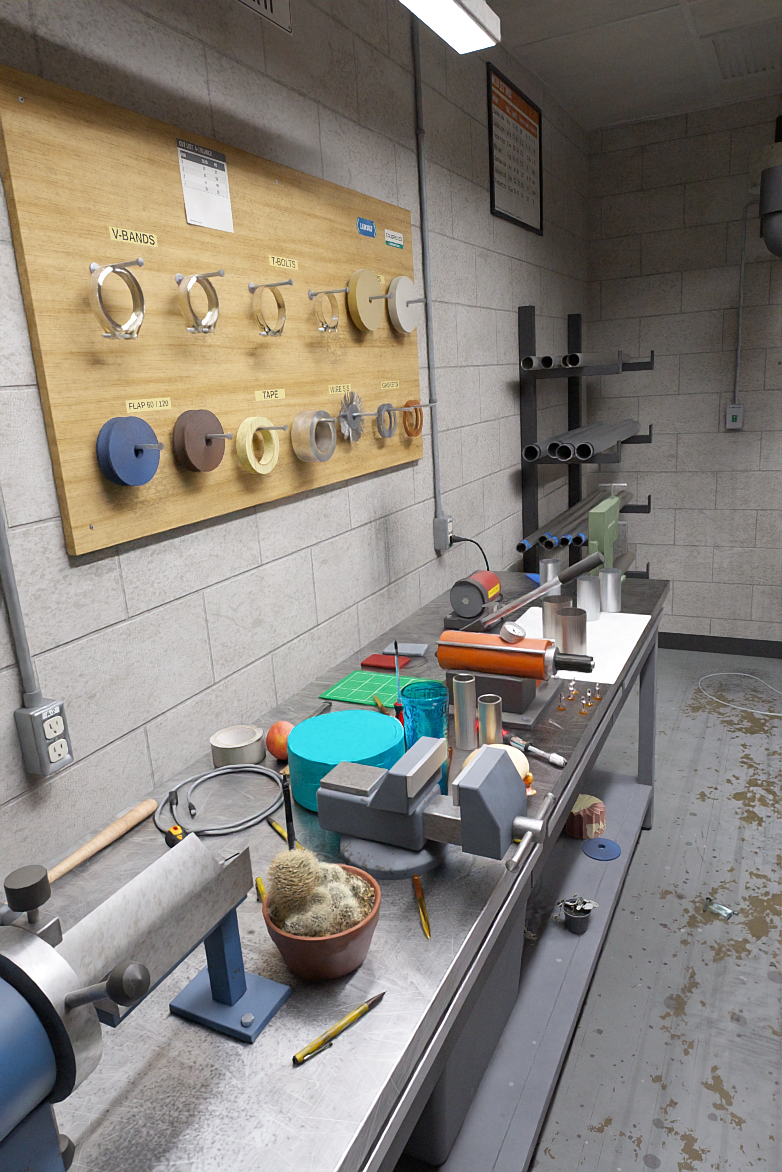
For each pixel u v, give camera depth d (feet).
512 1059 5.511
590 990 6.842
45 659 4.077
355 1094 2.627
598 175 13.249
